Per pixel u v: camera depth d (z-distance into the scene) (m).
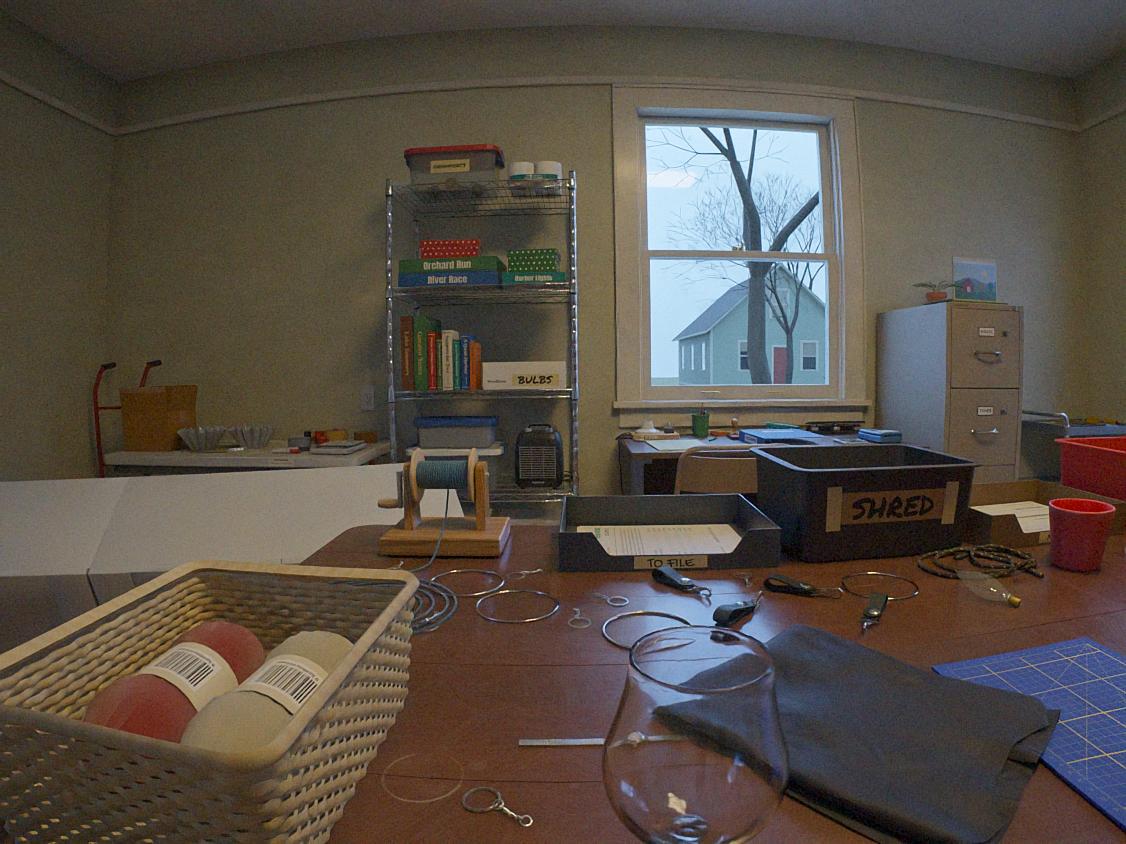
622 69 2.693
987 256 2.748
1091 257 2.710
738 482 2.212
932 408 2.279
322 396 2.840
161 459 2.229
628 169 2.717
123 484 1.195
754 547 0.883
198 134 2.728
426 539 0.957
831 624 0.671
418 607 0.755
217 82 2.703
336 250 2.779
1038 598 0.672
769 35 2.667
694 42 2.676
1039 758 0.362
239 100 2.712
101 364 2.783
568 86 2.703
